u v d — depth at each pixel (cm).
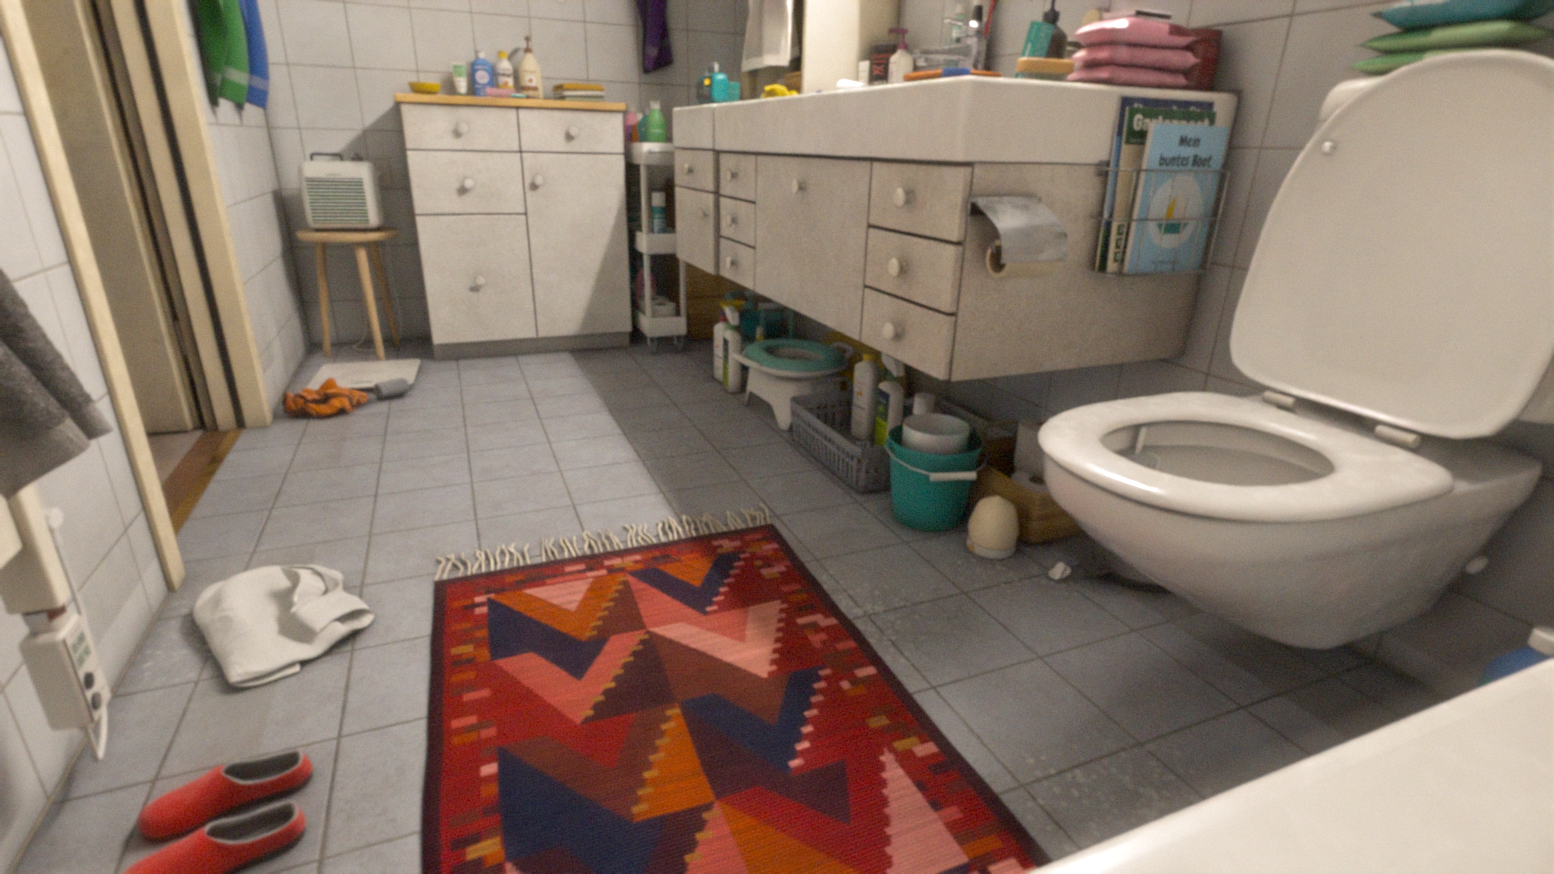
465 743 100.7
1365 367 101.6
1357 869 22.4
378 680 112.5
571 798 92.7
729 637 123.6
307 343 283.1
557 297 276.8
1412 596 102.5
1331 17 117.9
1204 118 129.1
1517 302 87.2
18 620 89.4
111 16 170.1
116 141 177.7
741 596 134.9
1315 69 120.9
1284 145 126.7
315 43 258.7
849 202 150.0
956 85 113.3
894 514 165.2
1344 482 84.8
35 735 89.8
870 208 142.9
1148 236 128.6
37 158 107.0
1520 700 29.6
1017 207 117.9
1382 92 99.2
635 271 314.1
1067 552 153.4
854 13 217.6
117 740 100.2
